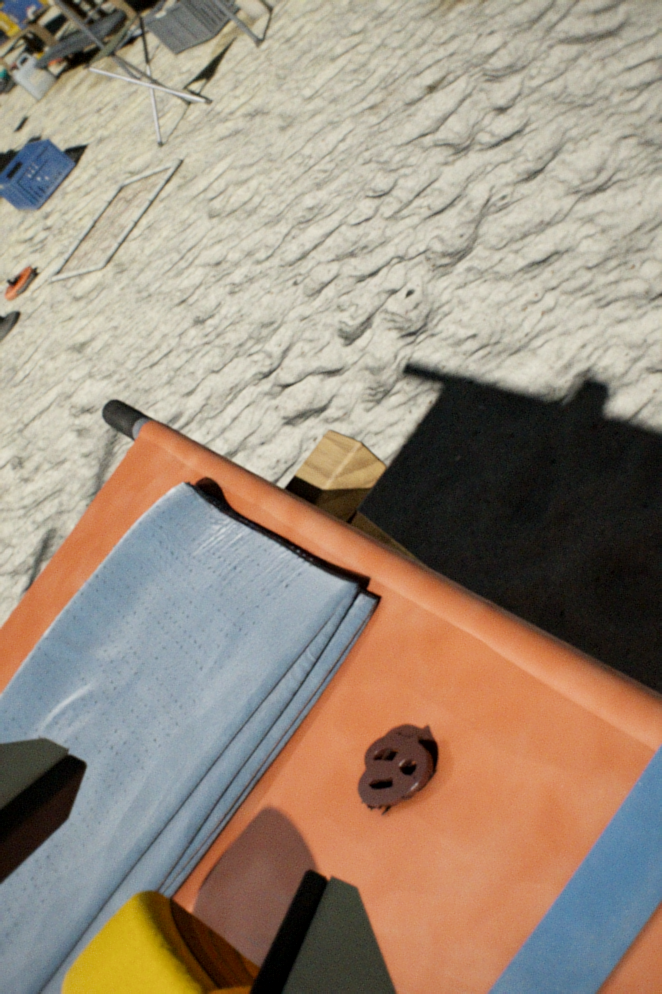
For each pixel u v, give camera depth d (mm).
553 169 2047
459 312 1972
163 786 752
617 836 506
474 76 2576
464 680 642
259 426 2244
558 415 1608
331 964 72
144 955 544
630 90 2026
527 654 616
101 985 549
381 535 966
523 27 2559
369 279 2299
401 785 617
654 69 2012
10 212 5832
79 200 4754
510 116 2310
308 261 2577
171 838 721
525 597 1434
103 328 3365
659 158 1821
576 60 2259
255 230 2953
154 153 4312
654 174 1803
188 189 3648
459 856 571
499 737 599
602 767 539
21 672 966
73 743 876
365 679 708
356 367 2112
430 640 683
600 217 1840
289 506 890
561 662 596
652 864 484
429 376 1914
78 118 6189
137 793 770
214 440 2349
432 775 618
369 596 745
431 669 668
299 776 700
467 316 1945
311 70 3529
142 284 3358
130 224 3813
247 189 3215
